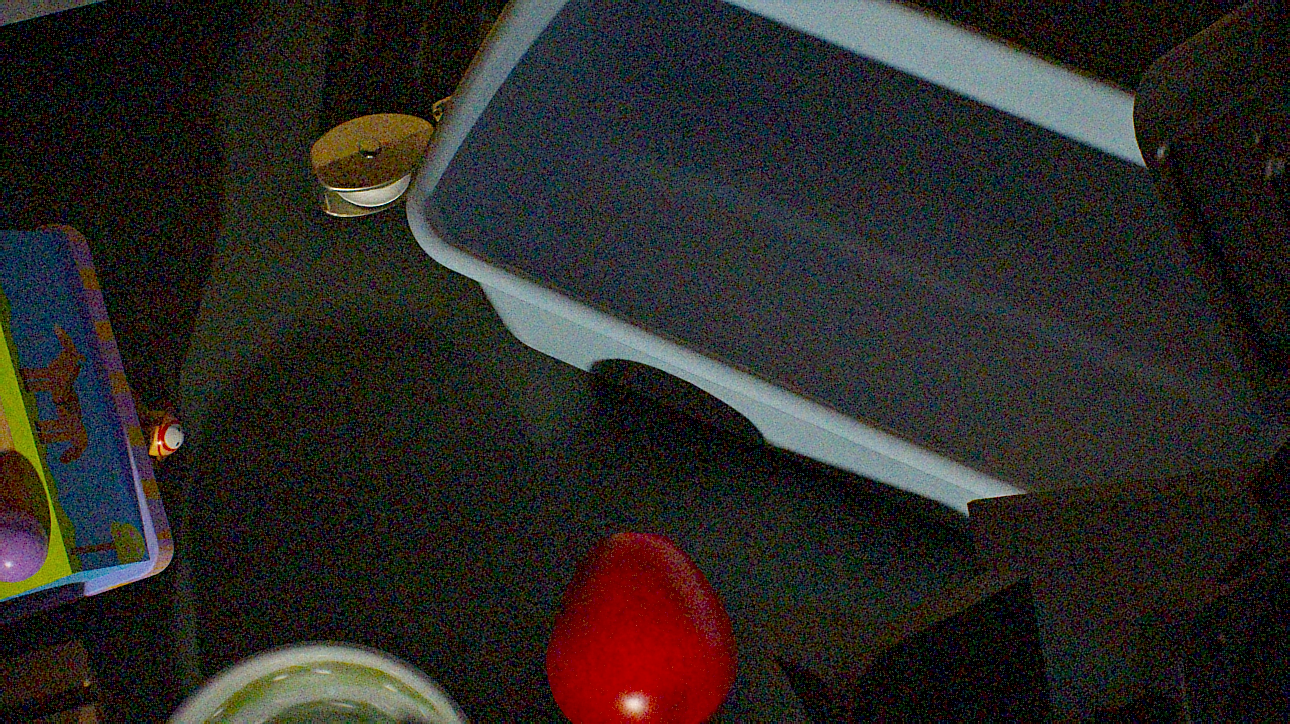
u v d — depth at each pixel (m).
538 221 0.830
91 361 0.731
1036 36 0.867
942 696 0.327
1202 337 0.816
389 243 0.830
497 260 0.743
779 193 0.837
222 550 0.783
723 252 0.827
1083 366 0.810
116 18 0.866
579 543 0.785
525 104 0.799
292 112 0.851
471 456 0.797
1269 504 0.377
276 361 0.811
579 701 0.723
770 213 0.834
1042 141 0.793
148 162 0.842
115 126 0.848
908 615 0.329
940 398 0.805
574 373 0.810
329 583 0.778
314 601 0.776
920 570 0.782
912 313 0.818
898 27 0.784
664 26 0.827
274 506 0.789
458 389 0.807
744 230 0.831
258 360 0.811
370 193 0.828
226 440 0.799
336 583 0.778
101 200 0.836
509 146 0.798
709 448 0.799
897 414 0.803
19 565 0.680
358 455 0.797
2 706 0.732
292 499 0.790
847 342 0.813
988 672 0.331
